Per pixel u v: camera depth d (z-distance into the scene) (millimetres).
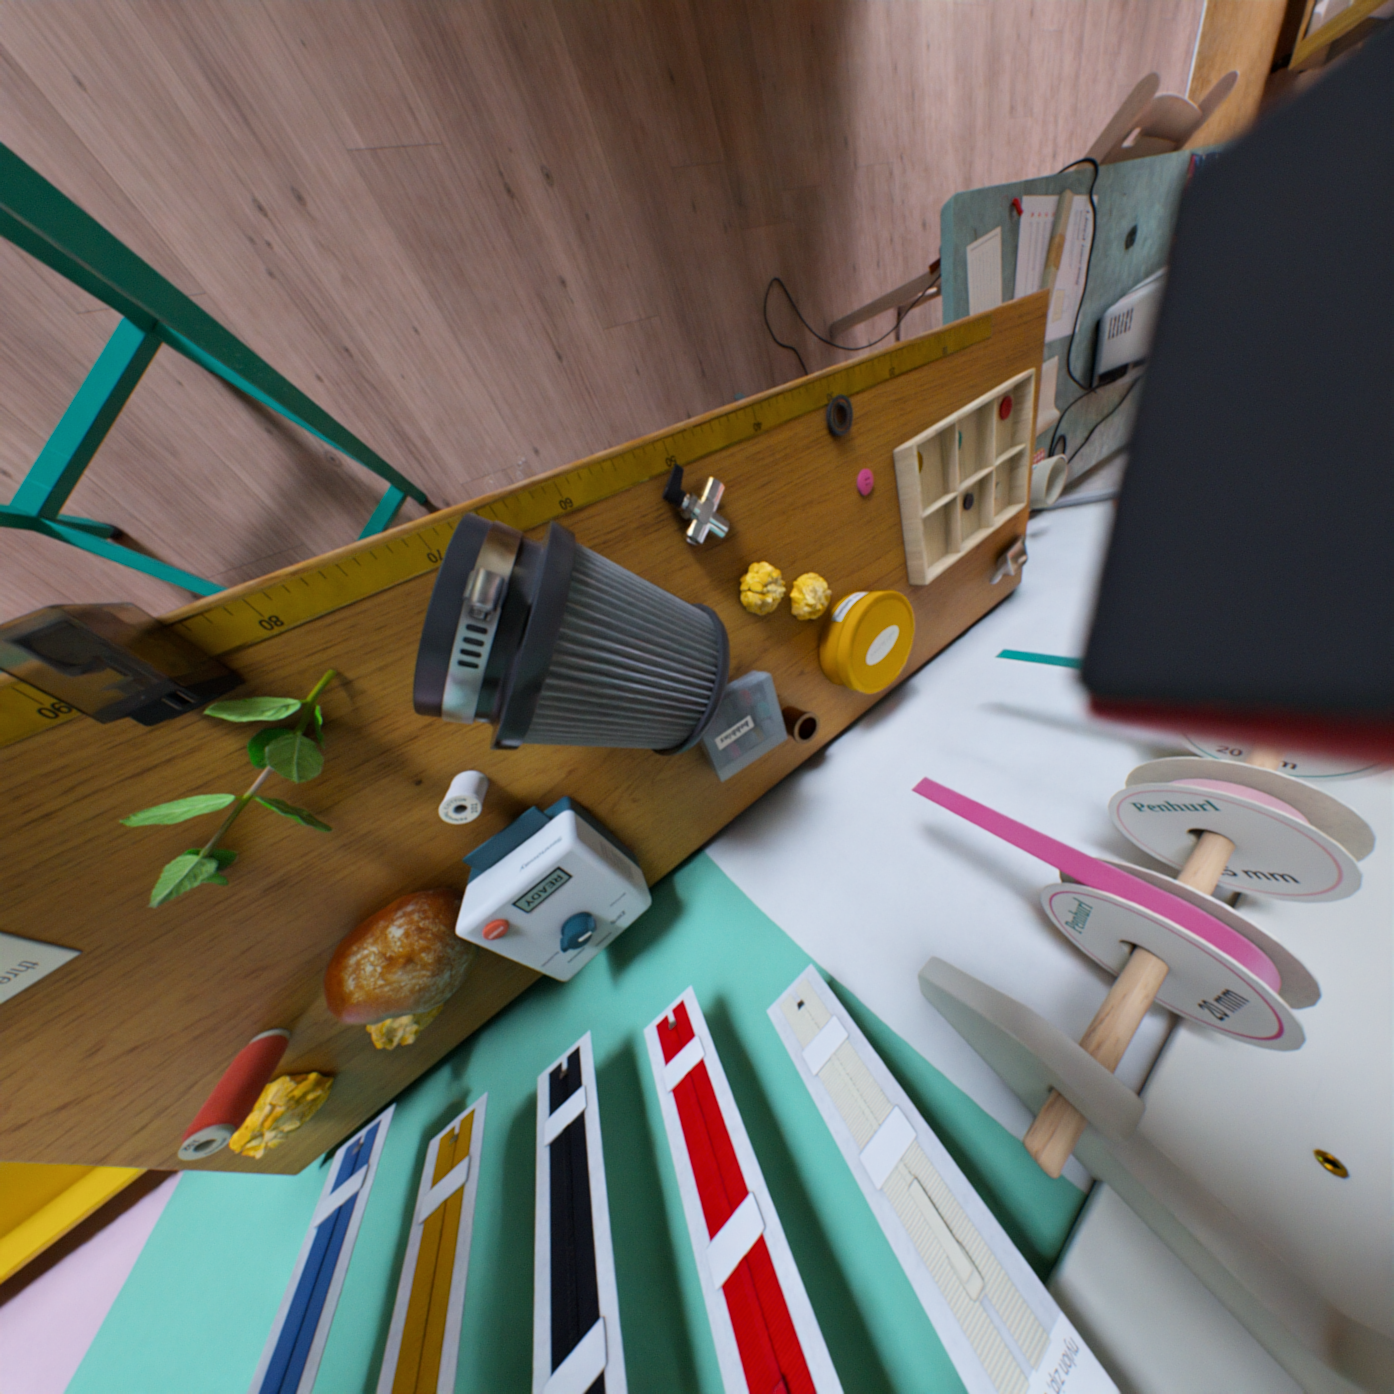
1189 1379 126
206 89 559
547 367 866
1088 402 853
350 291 686
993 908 274
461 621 132
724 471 296
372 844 250
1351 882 164
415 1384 163
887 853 342
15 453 570
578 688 166
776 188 996
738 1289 151
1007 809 332
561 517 247
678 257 931
